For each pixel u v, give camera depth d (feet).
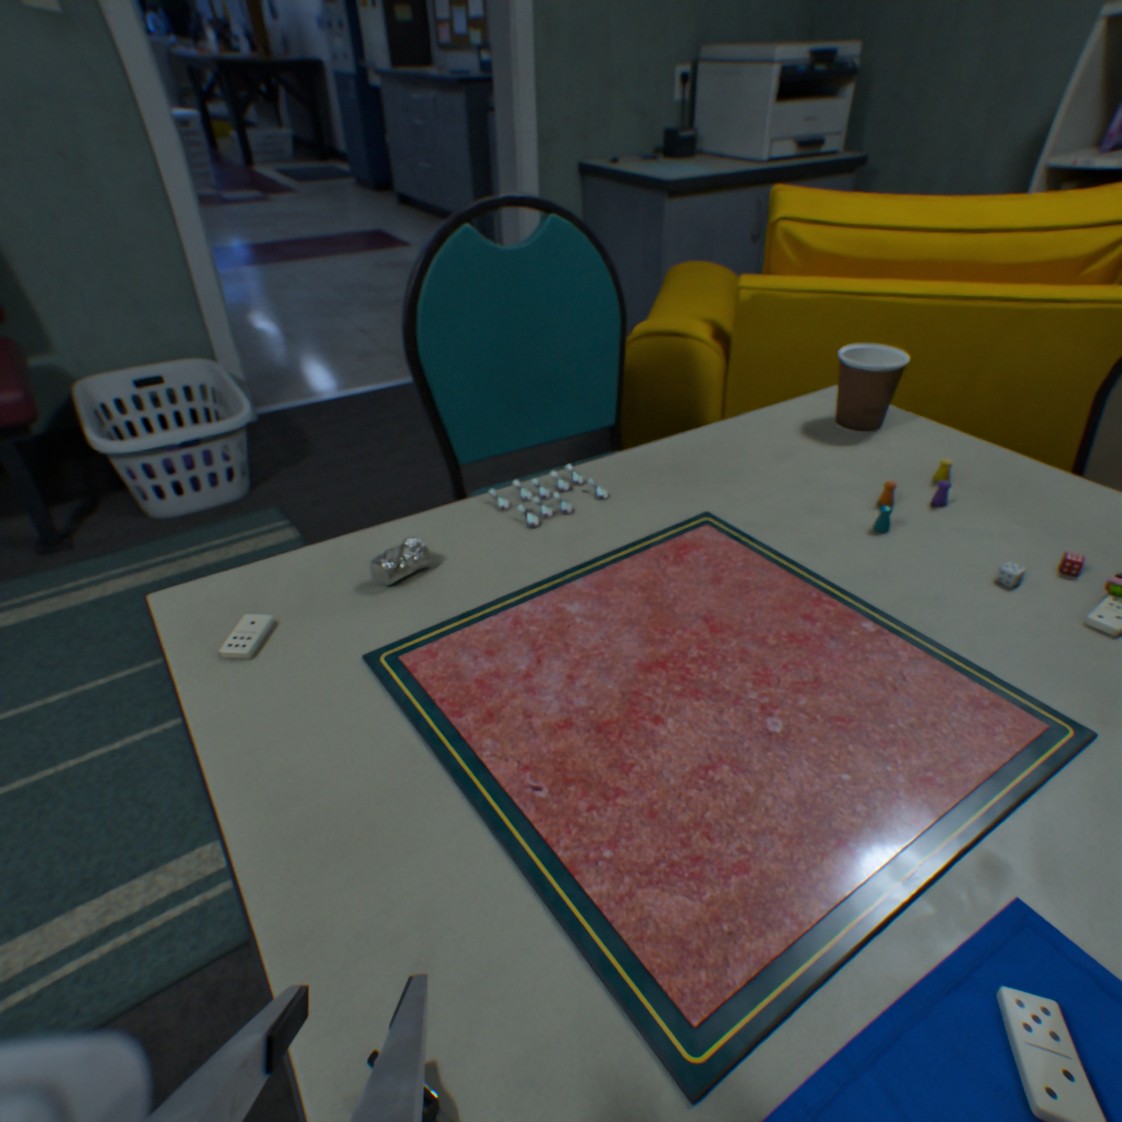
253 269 14.957
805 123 9.517
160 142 7.399
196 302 8.220
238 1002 3.637
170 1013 3.612
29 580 6.419
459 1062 1.222
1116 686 1.907
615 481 2.803
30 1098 0.204
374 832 1.569
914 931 1.392
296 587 2.270
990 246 5.148
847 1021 1.269
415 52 19.547
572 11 8.917
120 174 7.393
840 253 5.328
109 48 7.005
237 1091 0.689
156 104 7.265
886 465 2.884
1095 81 7.742
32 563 6.657
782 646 2.009
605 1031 1.256
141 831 4.390
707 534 2.466
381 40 19.239
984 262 5.189
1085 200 5.151
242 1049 0.720
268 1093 3.342
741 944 1.356
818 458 2.938
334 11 20.403
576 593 2.206
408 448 8.487
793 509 2.624
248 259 15.616
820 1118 1.160
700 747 1.725
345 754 1.739
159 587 6.323
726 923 1.388
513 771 1.672
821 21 10.632
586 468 2.890
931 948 1.367
